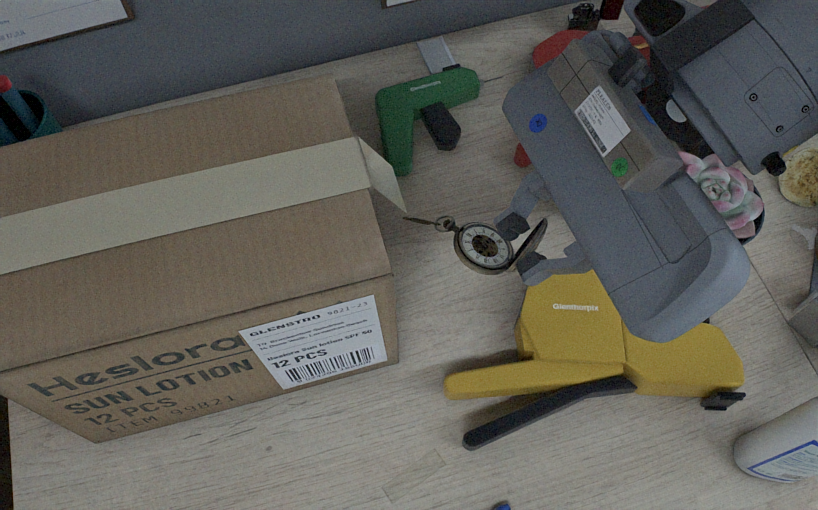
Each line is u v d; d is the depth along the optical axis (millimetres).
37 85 701
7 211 467
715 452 573
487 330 631
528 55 797
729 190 578
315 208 464
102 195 471
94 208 465
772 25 326
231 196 468
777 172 350
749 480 561
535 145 431
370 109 763
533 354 581
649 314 361
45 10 610
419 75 786
